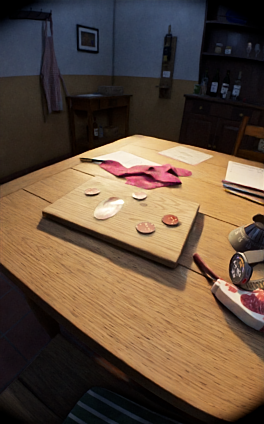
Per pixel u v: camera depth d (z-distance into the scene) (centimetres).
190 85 245.6
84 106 237.0
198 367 21.5
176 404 20.3
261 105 191.4
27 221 42.2
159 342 23.9
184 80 246.4
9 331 92.0
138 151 82.8
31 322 97.0
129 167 67.9
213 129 215.5
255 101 212.4
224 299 27.7
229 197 54.4
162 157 78.1
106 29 248.5
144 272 32.7
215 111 205.5
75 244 37.3
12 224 41.1
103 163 68.3
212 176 65.5
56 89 217.0
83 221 40.1
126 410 35.2
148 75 267.6
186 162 74.1
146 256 34.6
